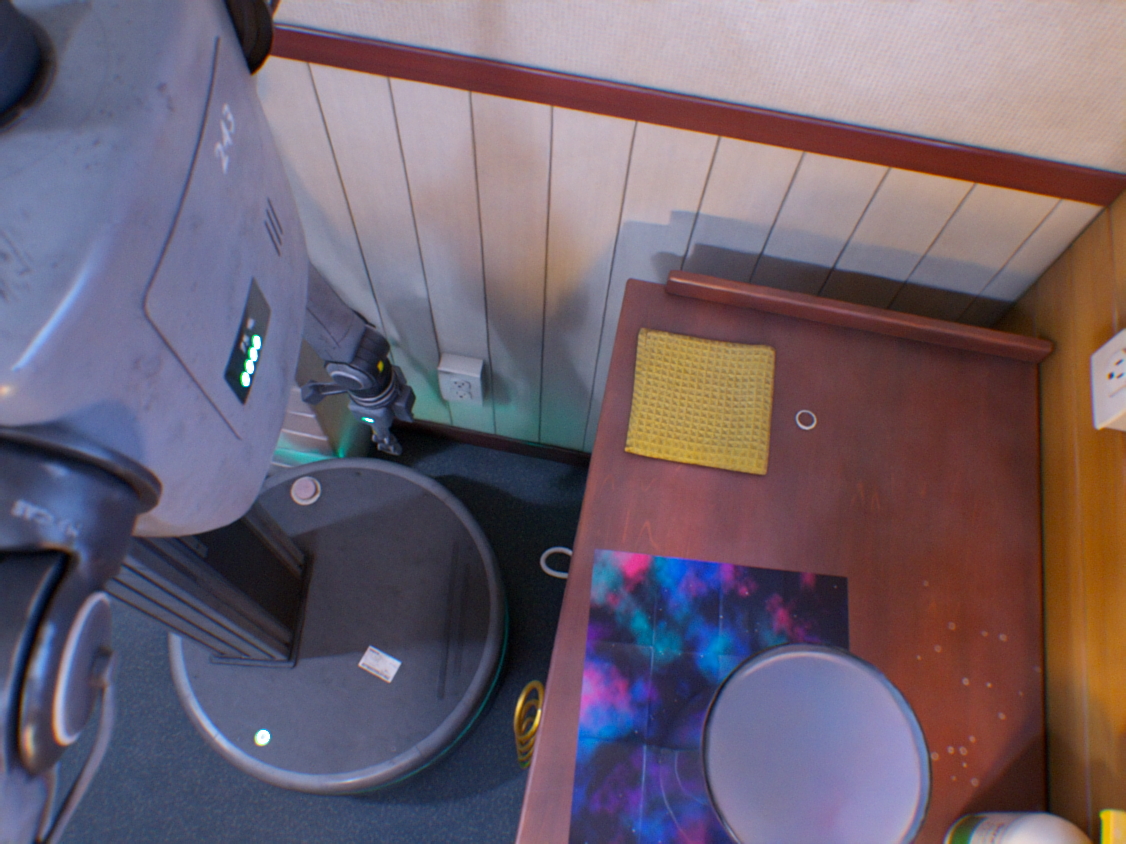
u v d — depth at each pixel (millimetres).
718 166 942
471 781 1553
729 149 916
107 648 404
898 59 776
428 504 1481
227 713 1340
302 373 1319
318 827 1516
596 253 1128
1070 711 774
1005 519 879
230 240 475
